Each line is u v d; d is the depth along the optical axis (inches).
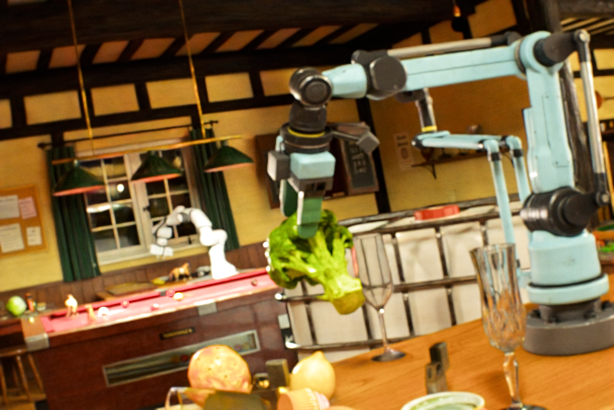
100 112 248.03
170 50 241.02
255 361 148.53
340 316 101.49
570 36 37.00
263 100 275.42
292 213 39.92
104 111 248.68
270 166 36.72
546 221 37.09
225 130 268.58
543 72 37.34
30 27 161.94
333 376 35.12
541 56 36.80
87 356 133.32
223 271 214.76
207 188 263.14
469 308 95.23
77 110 244.39
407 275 98.09
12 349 204.13
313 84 33.86
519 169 45.65
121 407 135.51
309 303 102.31
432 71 37.13
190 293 176.41
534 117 37.81
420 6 211.69
